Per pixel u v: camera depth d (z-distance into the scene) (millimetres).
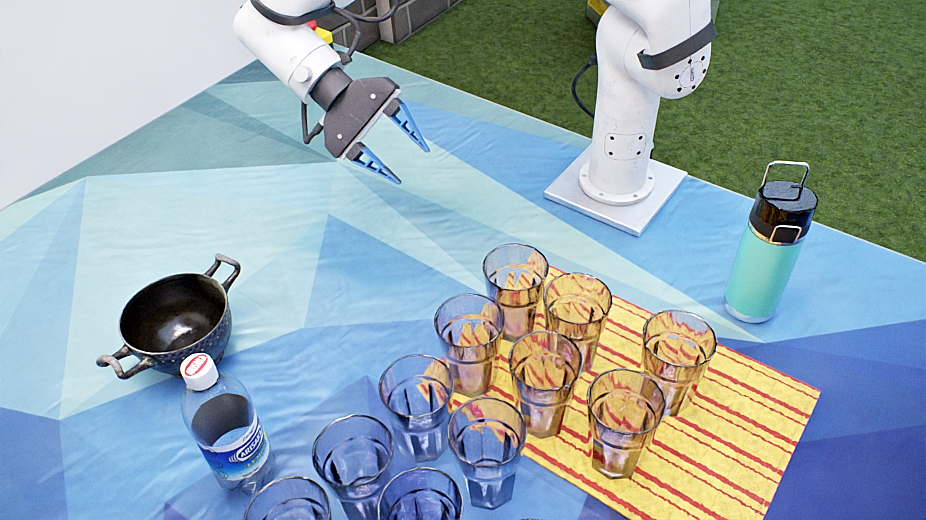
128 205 1276
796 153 2485
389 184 1294
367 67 1569
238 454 822
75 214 1264
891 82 2763
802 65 2865
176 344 1034
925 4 3169
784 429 927
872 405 952
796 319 1054
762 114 2648
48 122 1285
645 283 1112
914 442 913
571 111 2699
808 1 3222
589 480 886
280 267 1160
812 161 2453
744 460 899
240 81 1546
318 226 1224
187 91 1494
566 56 2968
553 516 860
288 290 1125
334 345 1047
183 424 964
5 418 979
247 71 1573
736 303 1039
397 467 911
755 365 996
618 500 868
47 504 891
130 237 1219
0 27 1162
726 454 905
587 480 886
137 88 1400
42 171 1312
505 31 3124
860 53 2912
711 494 869
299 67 902
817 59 2892
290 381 1006
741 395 964
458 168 1320
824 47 2952
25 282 1154
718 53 2947
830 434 924
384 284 1127
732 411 947
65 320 1096
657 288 1104
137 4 1332
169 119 1456
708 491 872
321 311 1093
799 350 1016
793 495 870
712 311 1069
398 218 1231
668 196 1228
